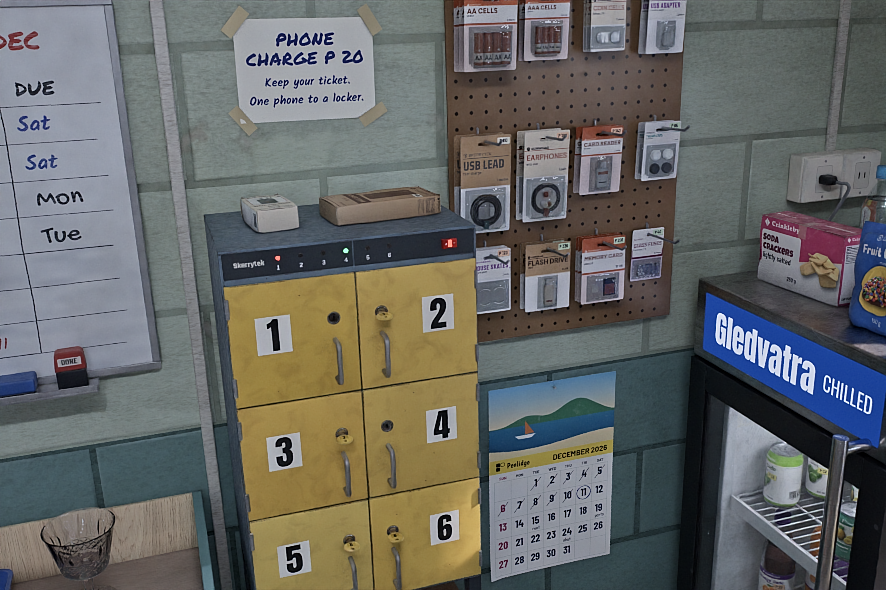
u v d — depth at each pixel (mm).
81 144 1245
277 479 1212
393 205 1241
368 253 1167
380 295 1184
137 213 1292
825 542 1267
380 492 1270
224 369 1296
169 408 1406
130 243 1304
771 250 1537
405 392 1237
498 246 1477
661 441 1742
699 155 1585
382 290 1182
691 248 1637
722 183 1617
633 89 1482
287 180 1364
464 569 1356
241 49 1285
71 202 1262
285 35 1299
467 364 1256
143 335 1349
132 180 1277
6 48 1182
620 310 1599
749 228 1663
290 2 1291
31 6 1175
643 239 1563
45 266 1276
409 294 1197
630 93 1483
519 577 1727
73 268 1289
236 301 1123
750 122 1599
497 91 1407
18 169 1228
